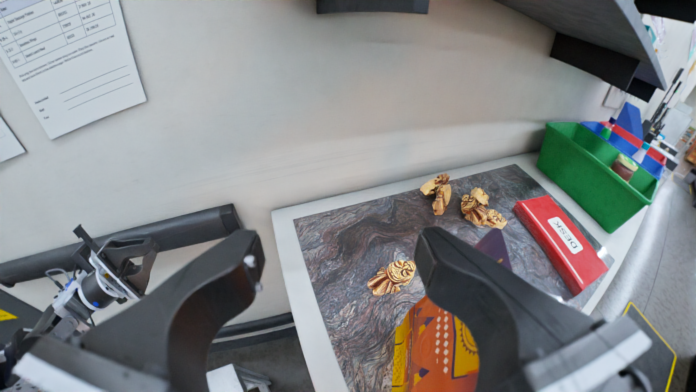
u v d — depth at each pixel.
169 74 0.253
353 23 0.303
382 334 0.304
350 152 0.469
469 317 0.070
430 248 0.082
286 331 1.010
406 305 0.338
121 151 0.284
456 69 0.414
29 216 0.237
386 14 0.305
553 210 0.451
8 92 0.130
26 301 0.331
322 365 0.271
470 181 0.573
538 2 0.213
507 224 0.460
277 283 0.695
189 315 0.055
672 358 0.587
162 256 0.460
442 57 0.387
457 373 0.122
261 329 0.844
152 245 0.243
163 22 0.204
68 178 0.253
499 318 0.056
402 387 0.215
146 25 0.195
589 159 0.444
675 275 1.031
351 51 0.334
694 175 2.407
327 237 0.436
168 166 0.341
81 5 0.132
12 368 0.104
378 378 0.256
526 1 0.234
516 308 0.051
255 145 0.386
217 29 0.243
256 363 0.956
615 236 0.414
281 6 0.254
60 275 0.349
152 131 0.292
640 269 1.169
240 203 0.453
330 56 0.329
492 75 0.450
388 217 0.476
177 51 0.239
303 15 0.273
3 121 0.141
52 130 0.195
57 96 0.176
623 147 0.639
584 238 0.381
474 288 0.067
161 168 0.337
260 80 0.317
